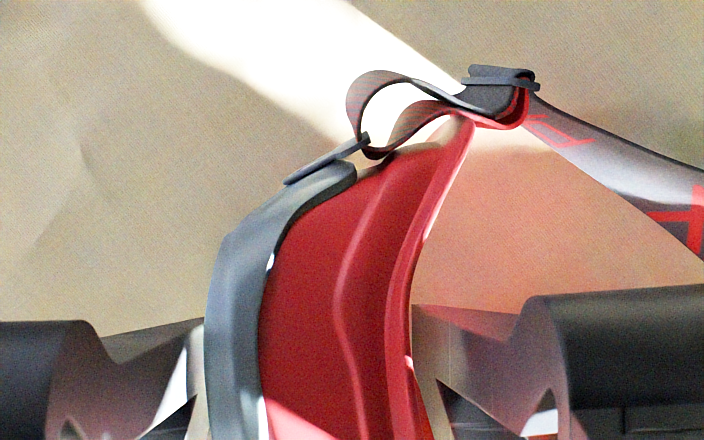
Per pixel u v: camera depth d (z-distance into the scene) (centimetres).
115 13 19.7
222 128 20.0
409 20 19.2
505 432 14.3
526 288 20.2
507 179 19.7
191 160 20.2
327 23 19.4
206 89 19.9
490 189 19.8
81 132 20.3
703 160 19.2
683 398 9.6
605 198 19.6
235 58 19.7
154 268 20.9
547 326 10.1
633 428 9.1
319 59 19.5
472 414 14.5
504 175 19.7
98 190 20.6
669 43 18.8
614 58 19.0
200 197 20.4
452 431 14.2
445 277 20.3
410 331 20.6
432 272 20.3
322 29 19.4
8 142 20.5
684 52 18.8
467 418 14.5
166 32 19.7
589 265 19.9
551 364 10.0
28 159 20.6
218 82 19.8
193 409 14.5
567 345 9.7
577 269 20.0
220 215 20.5
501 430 14.3
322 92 19.7
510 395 11.4
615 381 9.6
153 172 20.4
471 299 20.3
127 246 20.8
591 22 18.9
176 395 13.6
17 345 9.4
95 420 10.3
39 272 21.1
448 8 19.1
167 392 13.1
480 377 12.6
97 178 20.5
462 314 14.9
